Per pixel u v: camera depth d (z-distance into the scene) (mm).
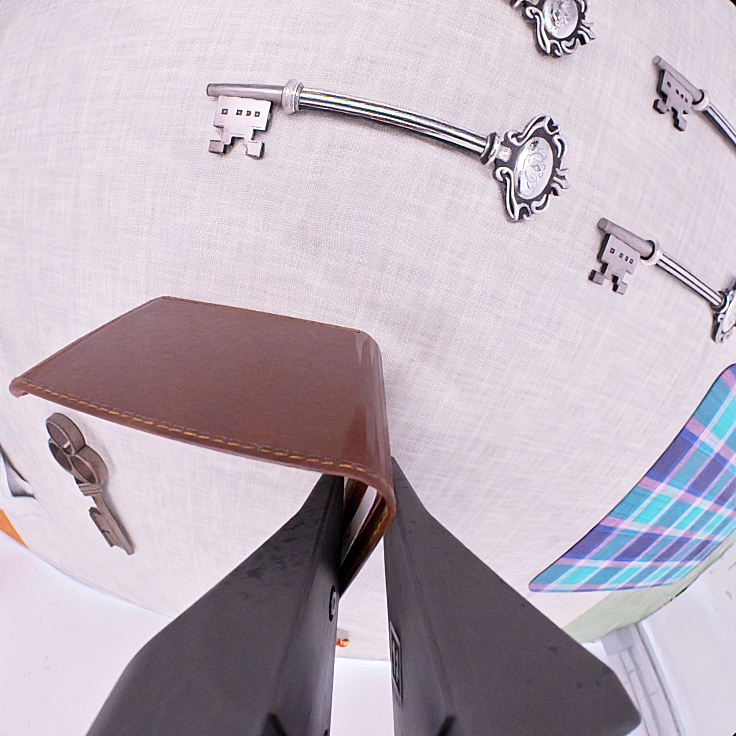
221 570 194
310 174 90
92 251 99
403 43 70
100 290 106
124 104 74
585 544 177
